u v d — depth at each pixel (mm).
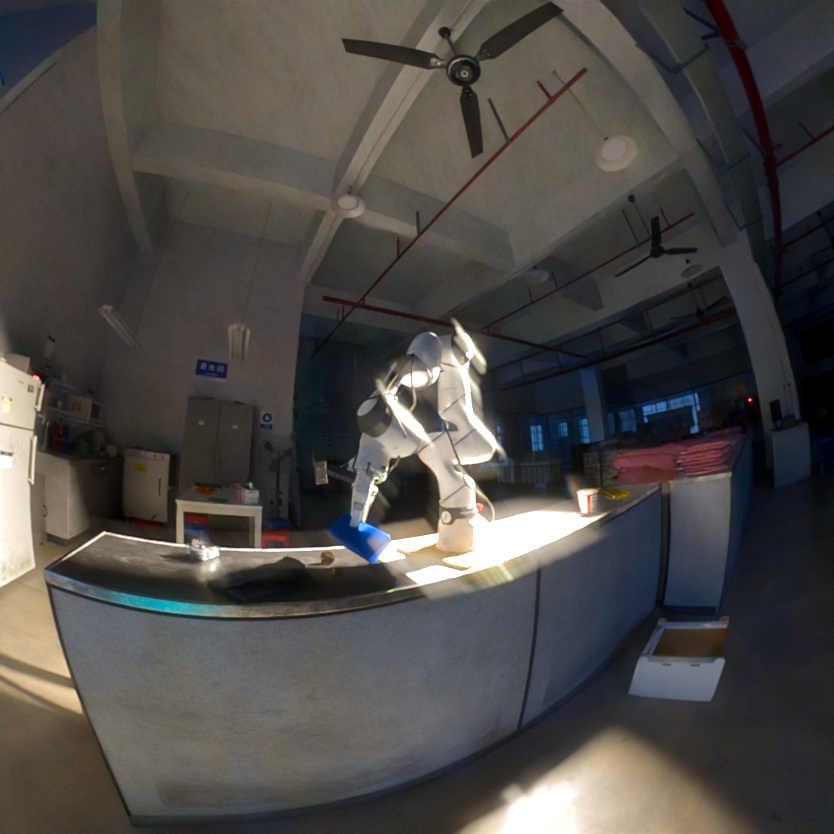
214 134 3087
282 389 4636
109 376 3440
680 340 8521
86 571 343
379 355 9355
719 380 8729
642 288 5350
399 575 671
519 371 12028
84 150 1840
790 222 2272
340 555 823
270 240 5346
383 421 682
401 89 2252
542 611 729
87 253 2543
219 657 371
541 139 3322
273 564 672
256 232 5127
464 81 1438
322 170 3652
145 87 2117
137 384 3624
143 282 4058
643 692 444
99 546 486
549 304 7685
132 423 3429
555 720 511
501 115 3074
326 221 3941
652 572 1099
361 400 10068
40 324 1847
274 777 218
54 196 1639
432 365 884
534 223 4586
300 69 2544
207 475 3371
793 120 1268
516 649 643
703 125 1977
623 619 892
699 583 872
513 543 835
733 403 7340
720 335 8826
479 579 678
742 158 1595
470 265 6022
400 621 562
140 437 3429
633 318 7101
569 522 1011
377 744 372
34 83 750
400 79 2158
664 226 4454
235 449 3650
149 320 3962
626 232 4806
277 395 4570
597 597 855
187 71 2278
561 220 4088
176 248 4473
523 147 3483
